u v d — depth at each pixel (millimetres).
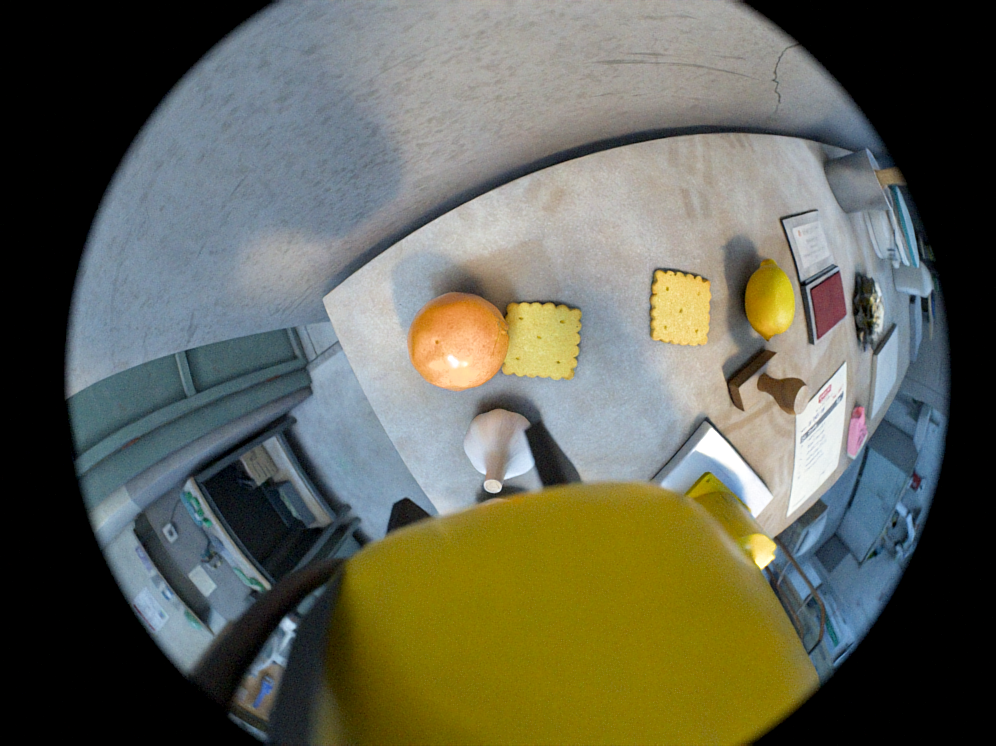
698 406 211
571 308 203
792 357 186
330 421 1267
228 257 99
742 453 218
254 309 179
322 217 137
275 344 1019
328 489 1408
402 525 54
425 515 64
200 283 92
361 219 169
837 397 182
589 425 225
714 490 209
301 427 1308
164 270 54
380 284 211
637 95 111
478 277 204
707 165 154
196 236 62
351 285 213
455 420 235
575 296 200
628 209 178
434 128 110
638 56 66
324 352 1173
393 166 129
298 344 1143
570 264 195
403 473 1292
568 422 226
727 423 212
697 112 129
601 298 199
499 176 202
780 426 206
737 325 189
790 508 229
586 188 177
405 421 241
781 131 124
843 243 130
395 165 129
